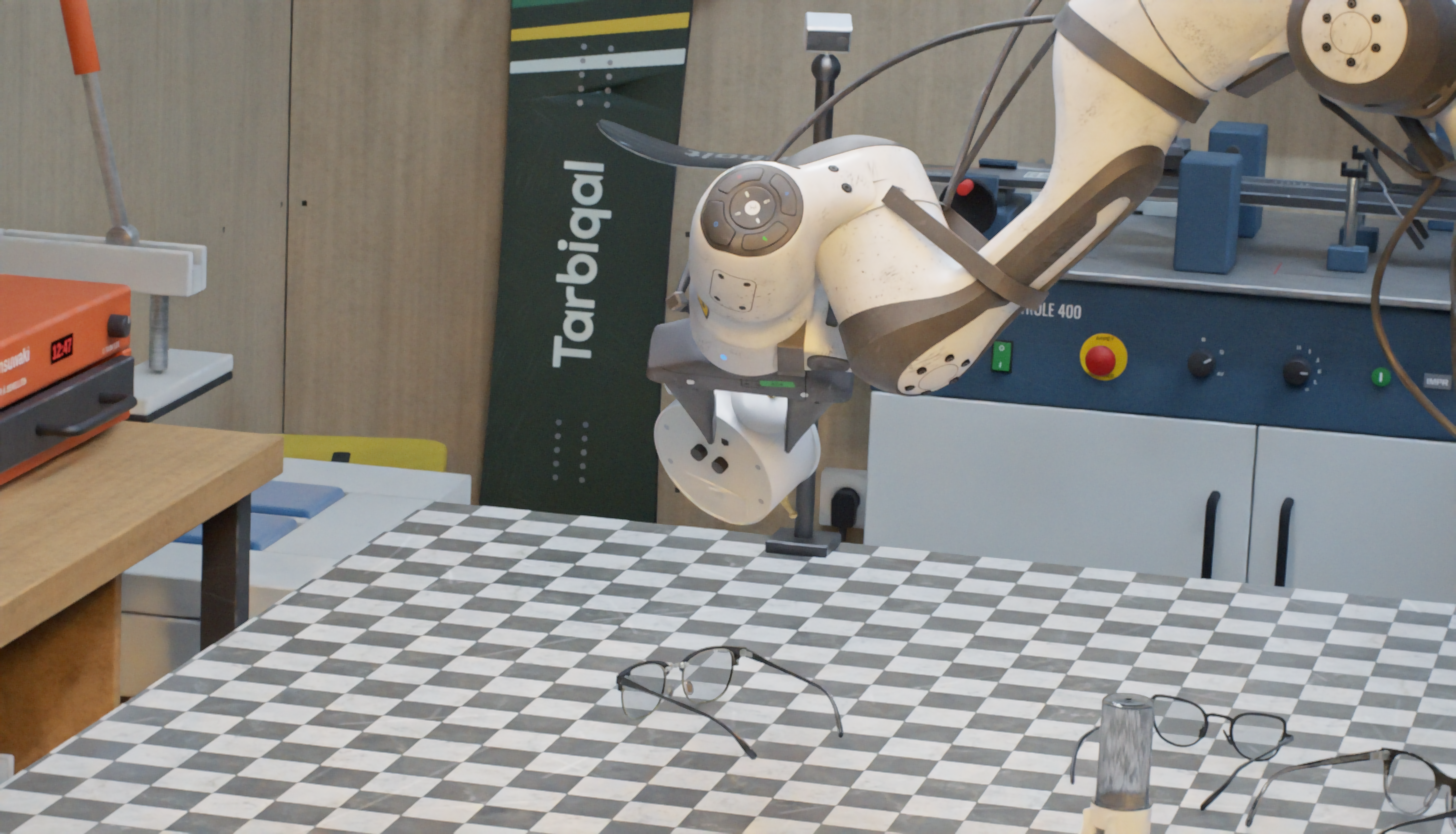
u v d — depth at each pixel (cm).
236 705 338.7
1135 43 279.9
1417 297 526.4
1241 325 532.9
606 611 372.8
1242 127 566.4
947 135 601.9
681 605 376.0
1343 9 268.5
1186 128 594.0
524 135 608.3
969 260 285.9
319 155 624.0
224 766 322.2
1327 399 532.3
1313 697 355.0
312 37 620.6
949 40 298.0
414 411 628.7
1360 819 321.5
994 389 541.9
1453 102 272.8
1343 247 543.0
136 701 338.6
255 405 620.8
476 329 623.9
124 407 411.1
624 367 607.8
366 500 490.6
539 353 610.4
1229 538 538.8
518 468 612.6
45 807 310.3
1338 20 268.7
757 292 288.6
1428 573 533.8
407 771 323.0
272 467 426.9
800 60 604.6
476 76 616.1
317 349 630.2
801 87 605.4
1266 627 377.3
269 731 331.9
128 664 455.4
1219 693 355.0
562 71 606.4
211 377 485.9
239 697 341.0
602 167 606.1
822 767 328.8
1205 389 535.6
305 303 629.2
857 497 611.8
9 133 520.7
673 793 320.4
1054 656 364.4
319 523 478.5
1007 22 293.8
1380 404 530.9
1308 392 532.7
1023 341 539.7
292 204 626.5
